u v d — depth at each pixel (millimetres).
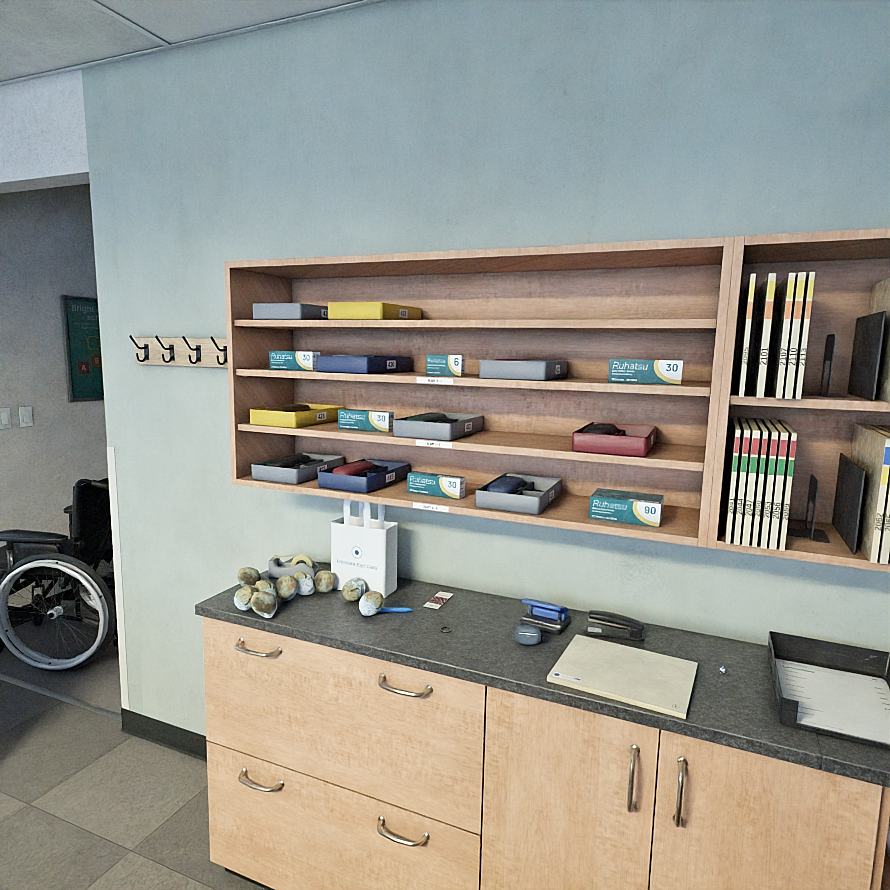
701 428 1562
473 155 1725
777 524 1257
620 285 1595
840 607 1509
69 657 3253
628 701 1305
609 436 1395
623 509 1435
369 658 1555
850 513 1296
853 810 1158
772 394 1301
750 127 1455
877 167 1371
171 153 2148
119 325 2356
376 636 1583
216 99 2044
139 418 2378
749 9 1427
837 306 1415
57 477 3760
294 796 1717
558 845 1411
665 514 1524
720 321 1260
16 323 3475
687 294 1535
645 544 1675
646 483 1633
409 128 1790
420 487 1681
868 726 1239
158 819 2162
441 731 1498
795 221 1443
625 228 1592
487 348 1761
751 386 1431
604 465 1671
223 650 1755
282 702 1691
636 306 1586
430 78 1746
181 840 2073
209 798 1855
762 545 1272
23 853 2017
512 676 1403
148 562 2462
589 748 1351
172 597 2433
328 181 1918
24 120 2412
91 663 3195
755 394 1272
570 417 1691
